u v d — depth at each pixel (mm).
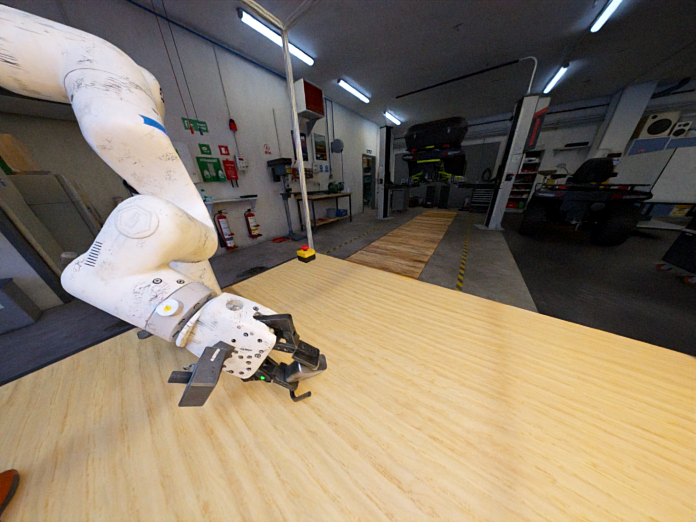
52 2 1386
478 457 229
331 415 283
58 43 179
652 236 3013
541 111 2886
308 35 2336
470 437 248
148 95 235
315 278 722
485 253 2583
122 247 174
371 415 281
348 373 350
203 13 1929
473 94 4144
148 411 292
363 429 265
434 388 315
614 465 211
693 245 1622
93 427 271
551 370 330
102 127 190
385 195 5136
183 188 279
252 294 628
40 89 188
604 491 193
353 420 276
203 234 249
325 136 4349
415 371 347
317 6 1942
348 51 2671
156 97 314
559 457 222
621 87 3793
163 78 2011
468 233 3592
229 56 2470
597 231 2797
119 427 271
